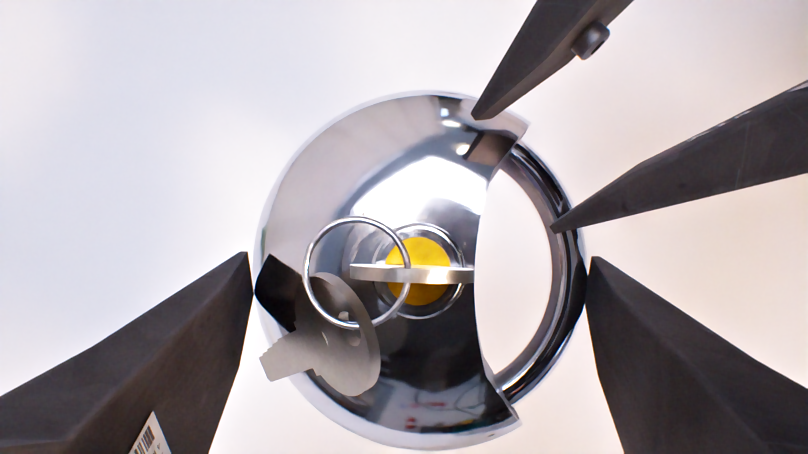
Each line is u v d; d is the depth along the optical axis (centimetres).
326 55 25.5
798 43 25.1
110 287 24.1
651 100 24.8
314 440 23.0
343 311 10.0
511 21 25.5
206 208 24.5
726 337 23.3
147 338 9.5
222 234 24.4
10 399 8.1
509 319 23.6
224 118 25.1
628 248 23.9
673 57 25.1
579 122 24.8
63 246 24.4
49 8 26.1
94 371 8.7
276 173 24.7
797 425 7.6
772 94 24.8
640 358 10.1
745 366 8.7
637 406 10.3
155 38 25.7
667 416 9.4
